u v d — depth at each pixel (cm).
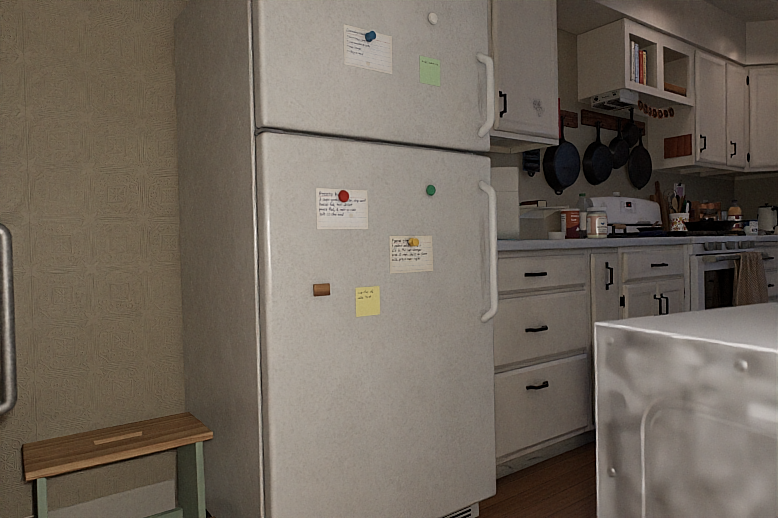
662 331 43.6
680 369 41.7
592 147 325.0
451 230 159.2
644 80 316.4
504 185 210.1
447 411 158.4
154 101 184.0
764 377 36.1
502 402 195.1
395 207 147.1
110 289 176.2
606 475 48.5
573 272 219.6
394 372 147.0
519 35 245.4
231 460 148.3
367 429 141.9
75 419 170.5
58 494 167.8
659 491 43.6
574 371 220.2
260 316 131.4
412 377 150.7
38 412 164.7
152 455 183.9
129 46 179.4
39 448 128.7
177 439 133.1
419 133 151.9
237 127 137.6
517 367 201.8
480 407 166.4
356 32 139.5
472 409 164.4
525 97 247.9
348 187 138.3
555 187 308.5
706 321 48.3
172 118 187.4
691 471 41.1
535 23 251.9
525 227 296.4
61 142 168.1
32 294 163.7
